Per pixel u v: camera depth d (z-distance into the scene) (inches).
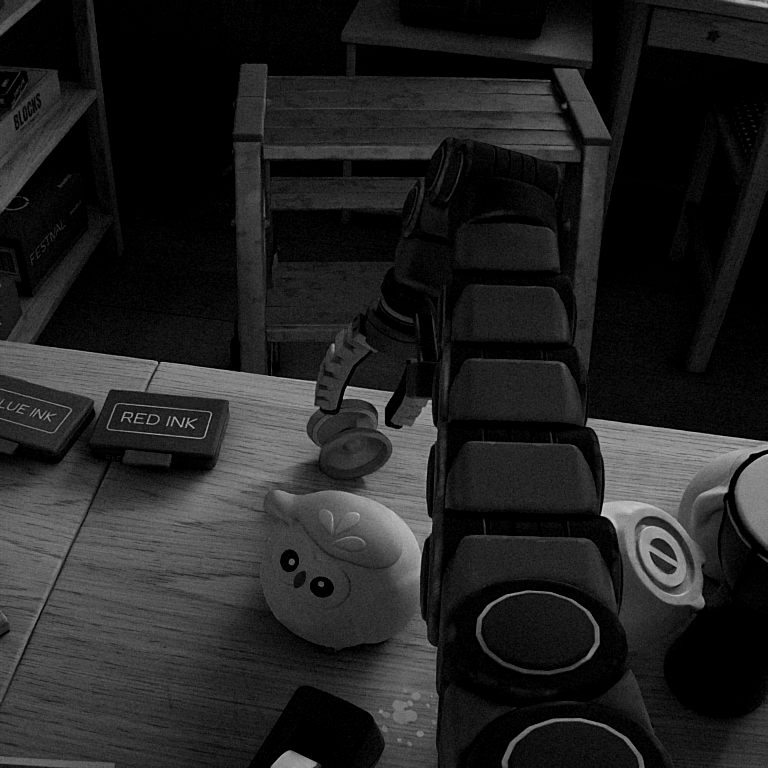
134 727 26.09
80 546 30.37
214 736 26.04
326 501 26.82
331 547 25.97
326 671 27.66
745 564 22.21
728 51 67.58
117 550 30.33
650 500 32.53
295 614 26.65
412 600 27.12
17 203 76.10
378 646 28.31
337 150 47.39
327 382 30.35
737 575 22.84
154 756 25.50
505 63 94.24
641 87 94.04
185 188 94.06
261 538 30.92
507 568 13.87
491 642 12.40
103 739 25.76
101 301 84.25
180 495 32.00
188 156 91.66
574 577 13.72
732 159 70.55
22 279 75.45
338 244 91.04
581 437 16.33
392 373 79.17
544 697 11.83
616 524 26.06
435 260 27.07
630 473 33.36
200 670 27.49
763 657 24.91
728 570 23.24
